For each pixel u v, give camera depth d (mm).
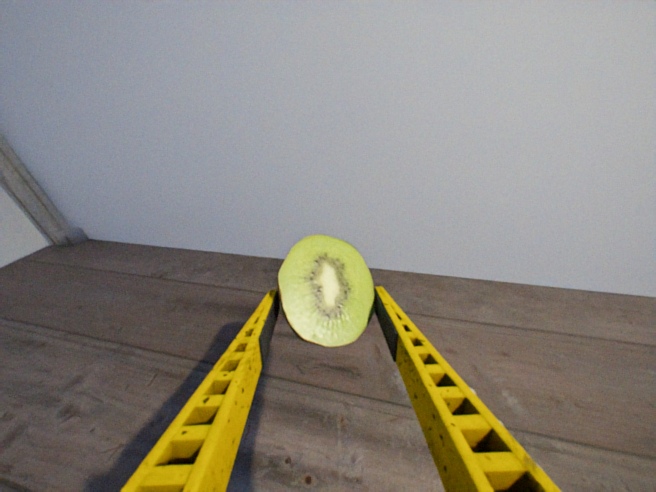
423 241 399
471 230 370
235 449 65
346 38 274
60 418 257
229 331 345
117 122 399
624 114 259
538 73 256
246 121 352
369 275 129
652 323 328
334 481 207
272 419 248
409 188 354
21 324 372
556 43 241
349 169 358
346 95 305
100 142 429
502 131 291
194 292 418
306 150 356
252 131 358
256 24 285
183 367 301
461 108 287
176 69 333
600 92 253
